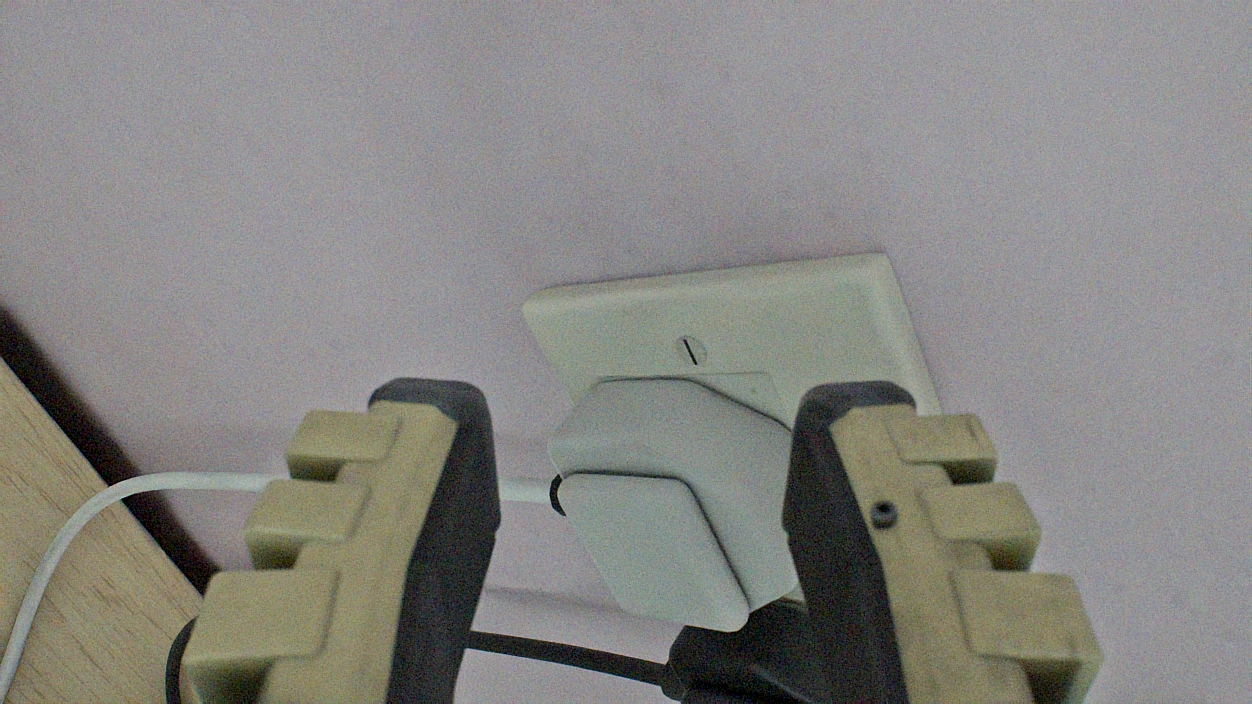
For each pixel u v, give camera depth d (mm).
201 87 246
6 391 399
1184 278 146
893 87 151
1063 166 145
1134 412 164
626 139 185
